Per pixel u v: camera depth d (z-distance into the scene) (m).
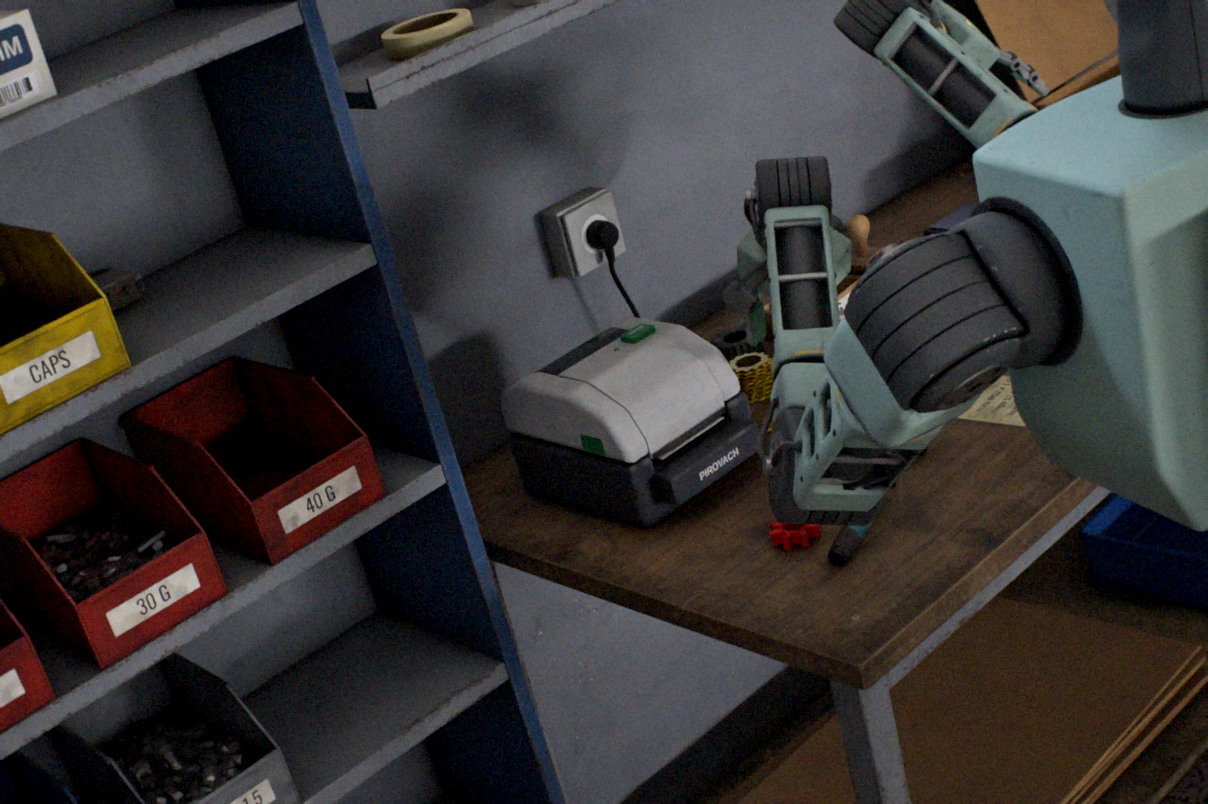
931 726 2.413
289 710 1.951
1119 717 2.321
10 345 1.502
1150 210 1.106
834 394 1.302
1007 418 1.936
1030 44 2.600
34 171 1.746
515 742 2.006
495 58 2.145
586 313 2.303
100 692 1.604
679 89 2.359
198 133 1.866
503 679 1.937
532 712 1.971
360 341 1.848
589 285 2.299
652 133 2.337
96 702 1.863
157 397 1.867
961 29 1.818
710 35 2.383
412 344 1.789
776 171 1.663
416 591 2.017
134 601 1.621
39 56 1.508
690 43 2.360
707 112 2.400
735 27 2.413
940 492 1.831
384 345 1.814
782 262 1.632
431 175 2.105
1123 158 1.143
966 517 1.771
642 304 2.368
